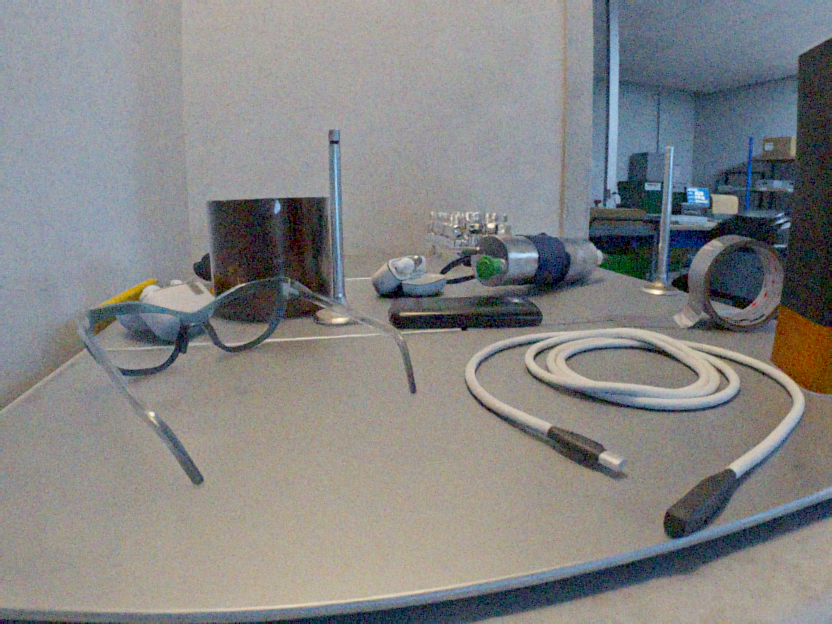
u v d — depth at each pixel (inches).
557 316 15.69
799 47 155.30
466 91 34.94
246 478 6.70
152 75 25.03
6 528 5.06
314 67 32.63
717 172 256.68
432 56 33.90
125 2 20.22
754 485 6.06
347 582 4.79
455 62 34.29
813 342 8.81
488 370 10.98
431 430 8.20
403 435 8.03
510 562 5.06
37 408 8.60
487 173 36.66
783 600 4.50
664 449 7.27
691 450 7.17
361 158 34.73
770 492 5.85
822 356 8.62
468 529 5.65
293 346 12.83
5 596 4.01
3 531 4.99
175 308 13.16
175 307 13.18
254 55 31.68
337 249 14.94
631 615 4.67
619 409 8.79
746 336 13.05
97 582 4.45
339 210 14.70
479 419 8.58
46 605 4.01
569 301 17.85
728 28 148.47
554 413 8.73
